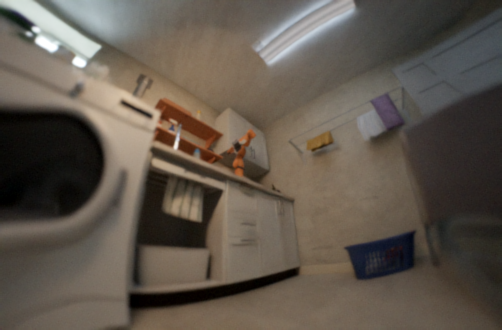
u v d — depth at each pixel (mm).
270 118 2752
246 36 1582
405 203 1274
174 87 2002
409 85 1353
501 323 338
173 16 1294
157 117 779
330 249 1641
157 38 1476
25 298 269
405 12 1132
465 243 831
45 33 1072
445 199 396
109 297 384
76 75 478
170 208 1028
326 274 1540
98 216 442
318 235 1780
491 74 934
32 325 269
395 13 1144
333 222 1715
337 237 1635
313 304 735
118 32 1269
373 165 1596
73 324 296
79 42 1155
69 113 424
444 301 384
